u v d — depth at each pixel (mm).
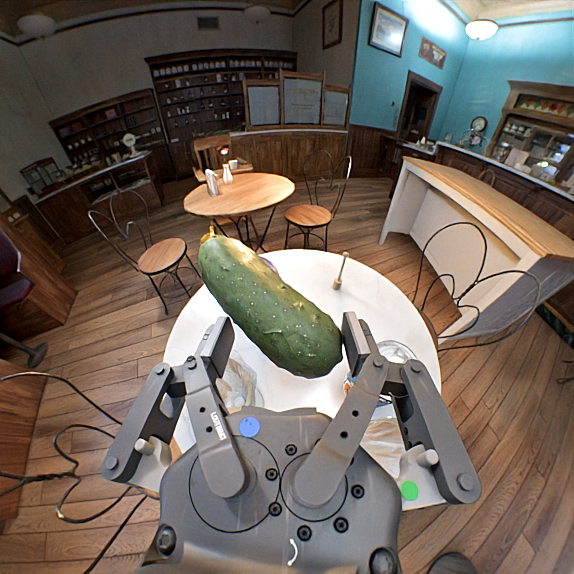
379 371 73
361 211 2284
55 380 838
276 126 2214
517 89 1279
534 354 847
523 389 712
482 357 928
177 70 2242
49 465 493
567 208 703
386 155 3009
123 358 1025
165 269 953
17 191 1283
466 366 910
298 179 2983
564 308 851
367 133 2669
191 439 239
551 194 781
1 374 528
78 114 1860
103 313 1274
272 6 1822
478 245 846
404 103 2325
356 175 3282
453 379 872
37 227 1626
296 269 499
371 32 1378
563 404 560
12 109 1006
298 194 2635
